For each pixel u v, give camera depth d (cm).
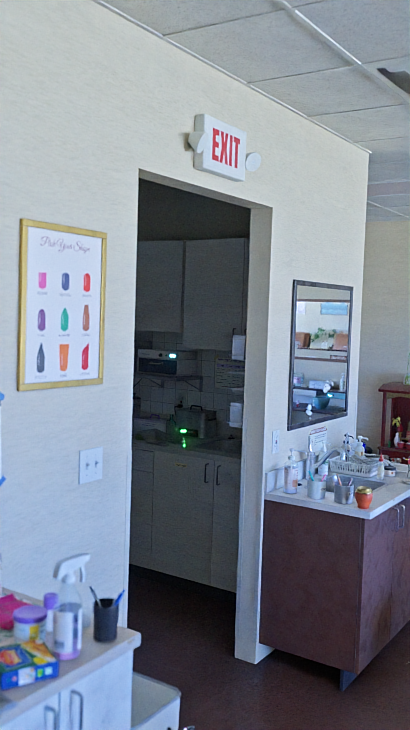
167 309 481.8
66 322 237.3
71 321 239.2
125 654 190.4
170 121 278.6
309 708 326.5
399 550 378.3
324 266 404.3
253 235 356.9
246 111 324.5
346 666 340.8
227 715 318.5
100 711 183.4
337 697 336.6
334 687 345.5
